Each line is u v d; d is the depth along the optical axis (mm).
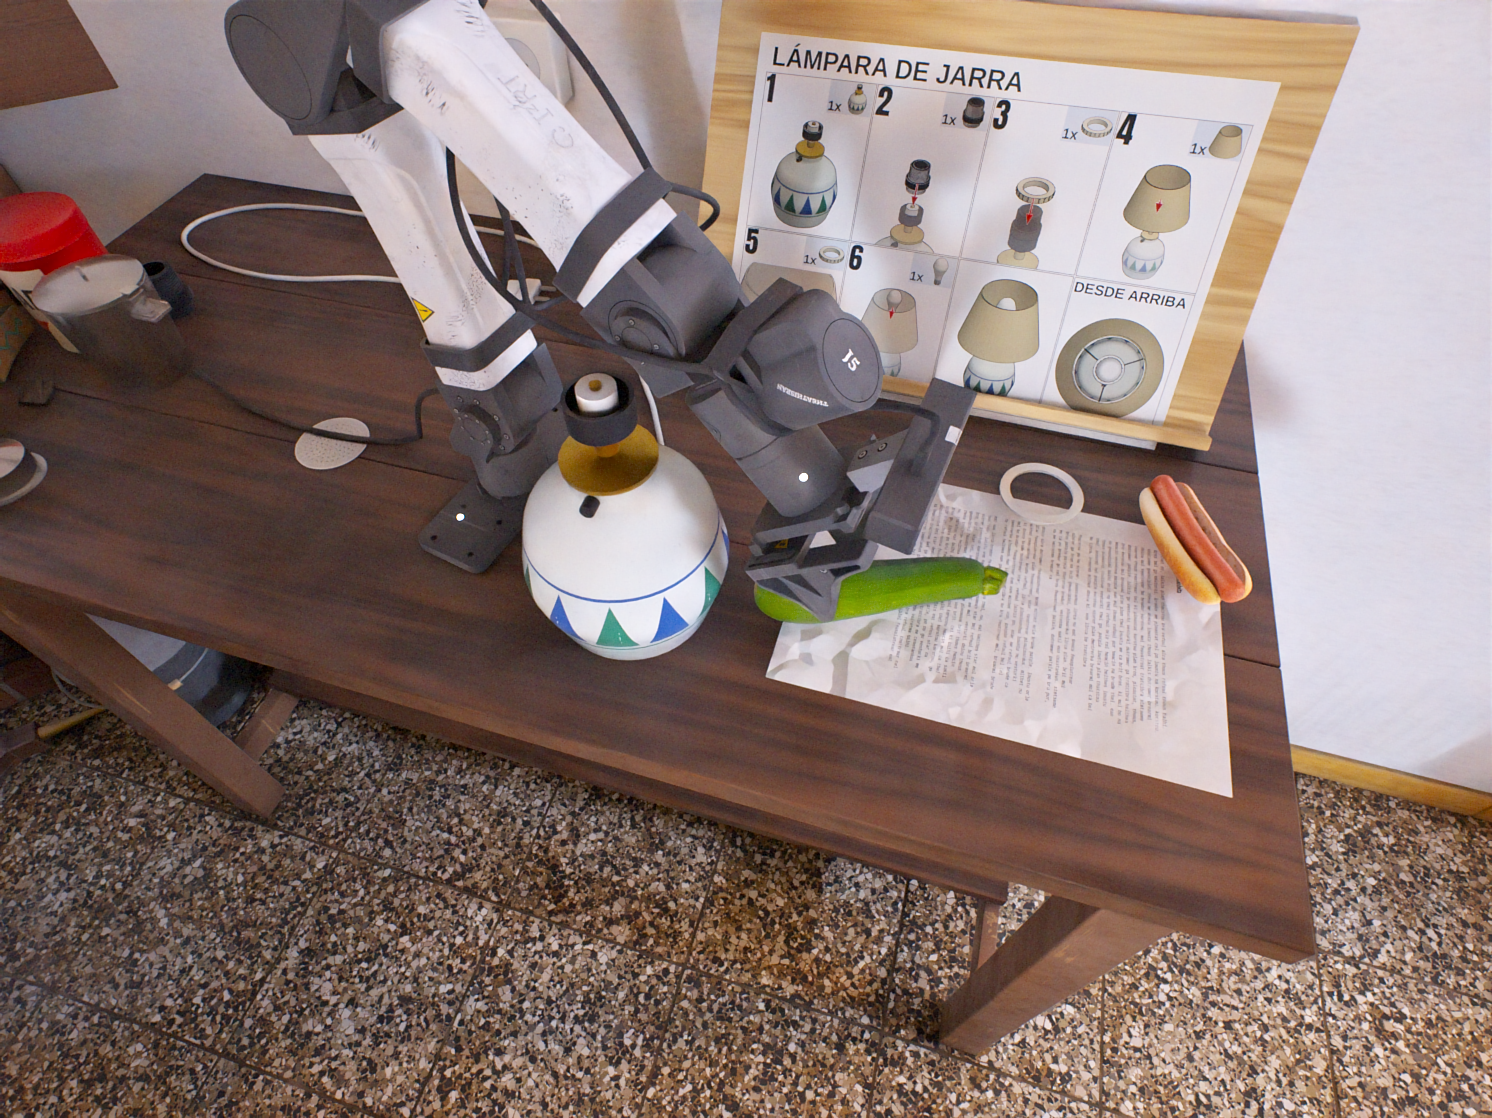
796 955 1292
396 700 663
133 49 1028
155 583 711
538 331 911
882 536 480
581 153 462
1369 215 764
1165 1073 1188
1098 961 743
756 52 755
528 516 589
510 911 1341
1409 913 1312
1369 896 1328
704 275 491
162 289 911
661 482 573
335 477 783
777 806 594
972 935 1303
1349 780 1425
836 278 805
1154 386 763
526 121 447
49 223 862
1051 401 792
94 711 1551
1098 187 720
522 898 1353
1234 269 716
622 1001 1258
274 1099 1193
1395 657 1182
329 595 699
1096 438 792
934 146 743
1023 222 745
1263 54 660
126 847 1419
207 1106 1190
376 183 521
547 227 476
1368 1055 1198
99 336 800
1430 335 830
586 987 1271
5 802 1475
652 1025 1237
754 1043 1220
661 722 622
